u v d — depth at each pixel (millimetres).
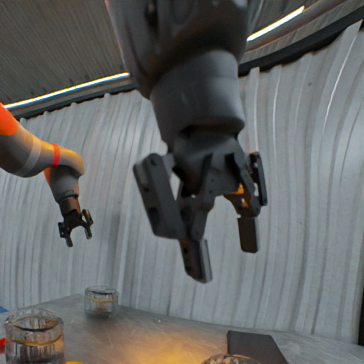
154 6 86
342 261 568
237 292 690
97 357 377
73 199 618
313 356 421
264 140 658
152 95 121
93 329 518
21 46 2623
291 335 556
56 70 2811
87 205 889
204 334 576
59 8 2188
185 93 102
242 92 681
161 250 774
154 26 92
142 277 801
